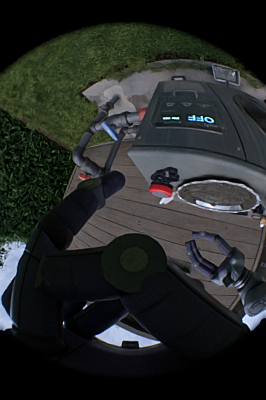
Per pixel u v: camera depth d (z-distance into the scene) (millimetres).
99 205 76
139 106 633
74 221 51
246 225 438
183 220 711
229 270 125
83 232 1122
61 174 1828
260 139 78
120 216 957
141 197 913
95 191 69
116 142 728
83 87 457
